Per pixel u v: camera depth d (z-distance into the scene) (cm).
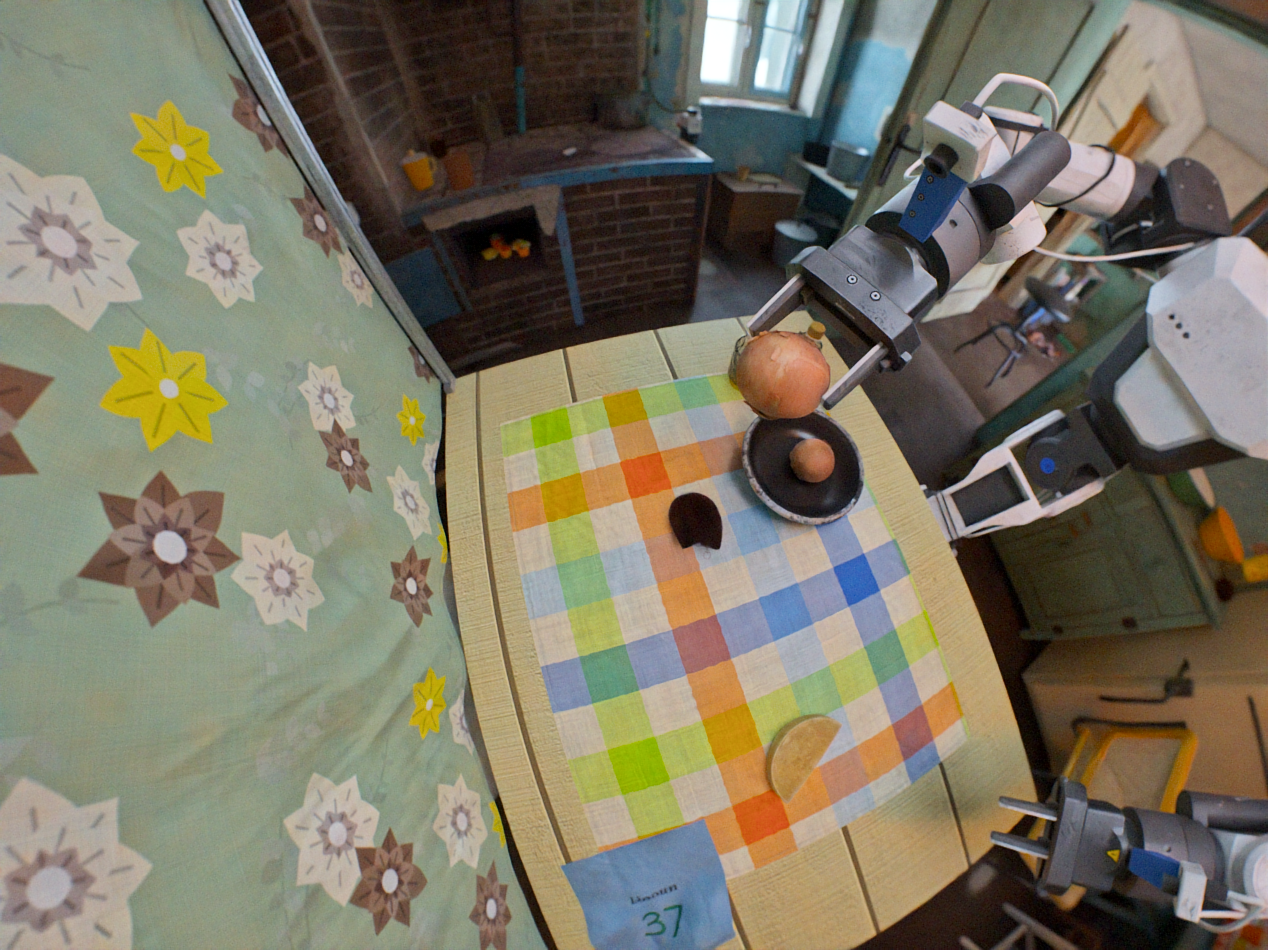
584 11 85.0
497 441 57.8
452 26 73.1
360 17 45.2
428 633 37.4
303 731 15.8
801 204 217.1
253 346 19.1
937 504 61.4
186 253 11.5
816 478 51.7
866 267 20.3
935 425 157.6
